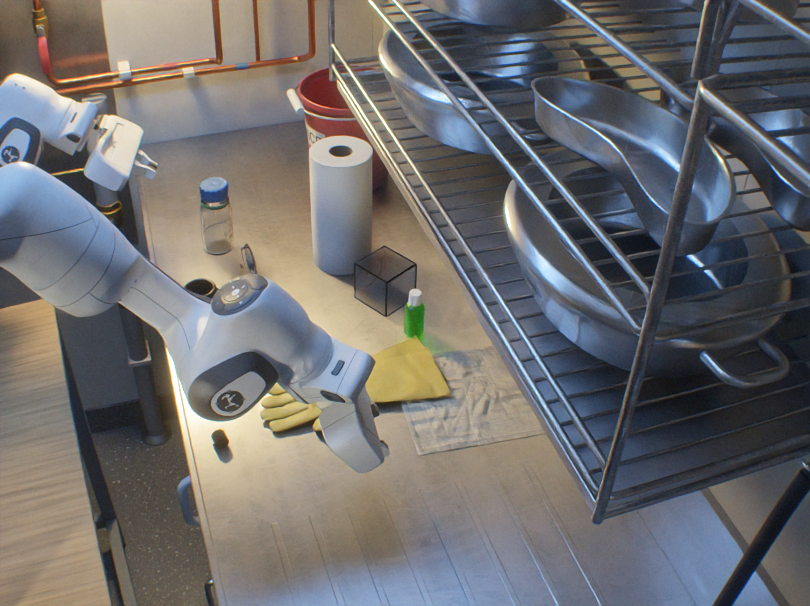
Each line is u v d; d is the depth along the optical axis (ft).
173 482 7.907
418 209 3.462
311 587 3.779
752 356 2.935
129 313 7.316
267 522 4.040
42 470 4.594
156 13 6.126
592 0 2.017
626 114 2.611
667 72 2.762
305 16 6.513
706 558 3.591
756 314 2.025
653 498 2.389
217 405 3.445
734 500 3.412
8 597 3.974
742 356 2.934
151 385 7.888
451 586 3.803
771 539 1.765
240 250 5.646
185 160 6.493
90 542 4.256
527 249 2.672
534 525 4.067
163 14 6.148
